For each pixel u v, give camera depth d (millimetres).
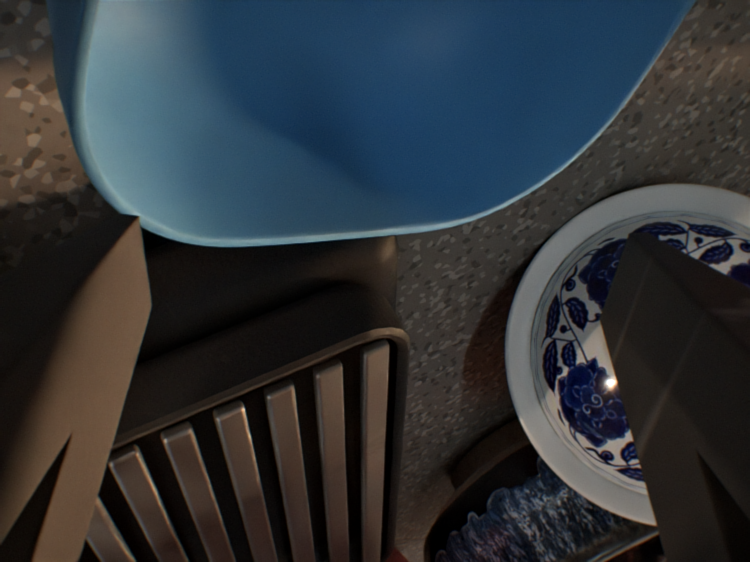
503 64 175
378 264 192
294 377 204
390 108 174
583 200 274
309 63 167
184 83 152
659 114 258
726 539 59
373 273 193
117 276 67
